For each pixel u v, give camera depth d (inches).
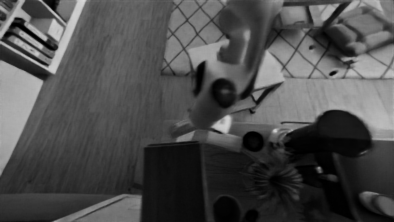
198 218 15.05
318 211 21.39
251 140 25.52
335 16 57.05
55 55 65.65
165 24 73.33
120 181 49.53
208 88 13.33
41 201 48.39
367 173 22.08
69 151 53.64
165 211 15.36
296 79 60.07
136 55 67.41
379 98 56.07
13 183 50.94
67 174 51.02
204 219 15.00
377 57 61.43
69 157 52.92
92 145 54.03
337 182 22.41
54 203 48.00
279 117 54.94
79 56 68.34
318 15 63.80
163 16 75.27
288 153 25.13
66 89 62.56
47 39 62.22
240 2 12.20
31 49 57.09
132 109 58.31
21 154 54.03
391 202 19.64
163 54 67.03
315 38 66.16
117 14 76.88
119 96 60.51
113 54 68.09
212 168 27.16
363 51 58.93
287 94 57.97
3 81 52.38
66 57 68.37
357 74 59.27
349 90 57.57
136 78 63.18
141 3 79.08
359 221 20.21
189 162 16.90
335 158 22.76
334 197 22.97
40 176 51.22
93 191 48.87
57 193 49.17
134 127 55.74
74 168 51.58
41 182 50.57
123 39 70.99
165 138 29.39
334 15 56.69
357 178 21.89
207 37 68.90
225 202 24.98
